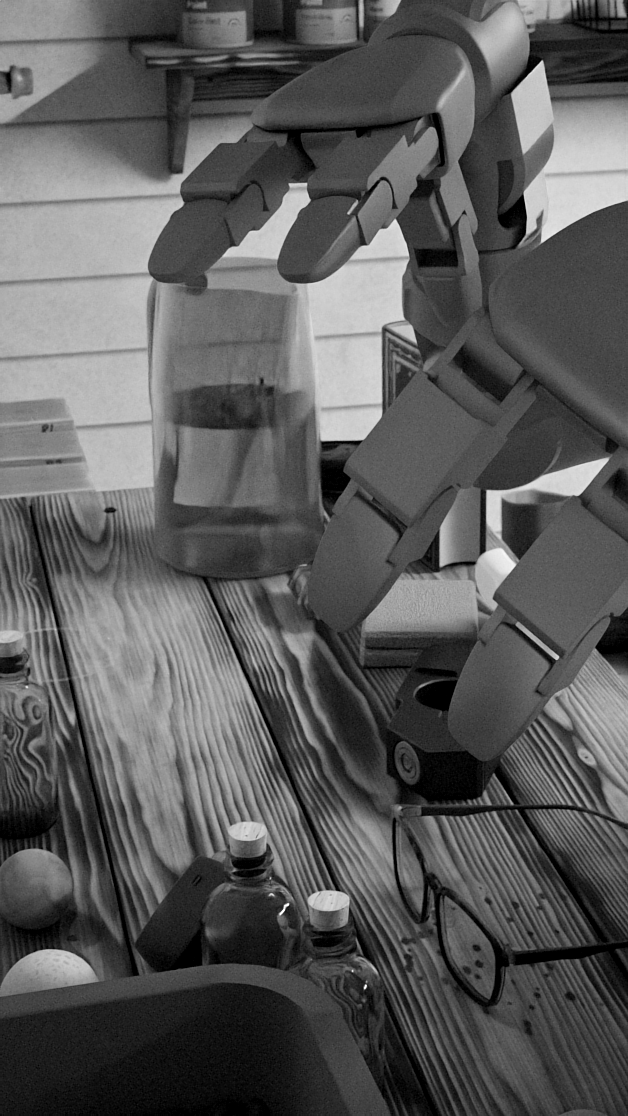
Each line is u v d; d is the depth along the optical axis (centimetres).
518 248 92.1
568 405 54.4
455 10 86.2
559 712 112.3
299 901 93.6
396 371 134.1
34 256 296.8
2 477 198.9
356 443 150.7
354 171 74.8
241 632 124.0
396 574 57.7
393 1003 85.7
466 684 56.3
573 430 98.4
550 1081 80.1
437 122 79.1
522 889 94.2
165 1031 66.9
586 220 56.6
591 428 54.3
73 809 102.5
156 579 132.8
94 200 295.8
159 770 106.5
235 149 79.4
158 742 109.7
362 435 316.4
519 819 100.7
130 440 309.1
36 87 288.8
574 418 54.6
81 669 119.2
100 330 302.5
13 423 216.5
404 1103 79.0
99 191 295.5
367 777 105.3
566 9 300.4
